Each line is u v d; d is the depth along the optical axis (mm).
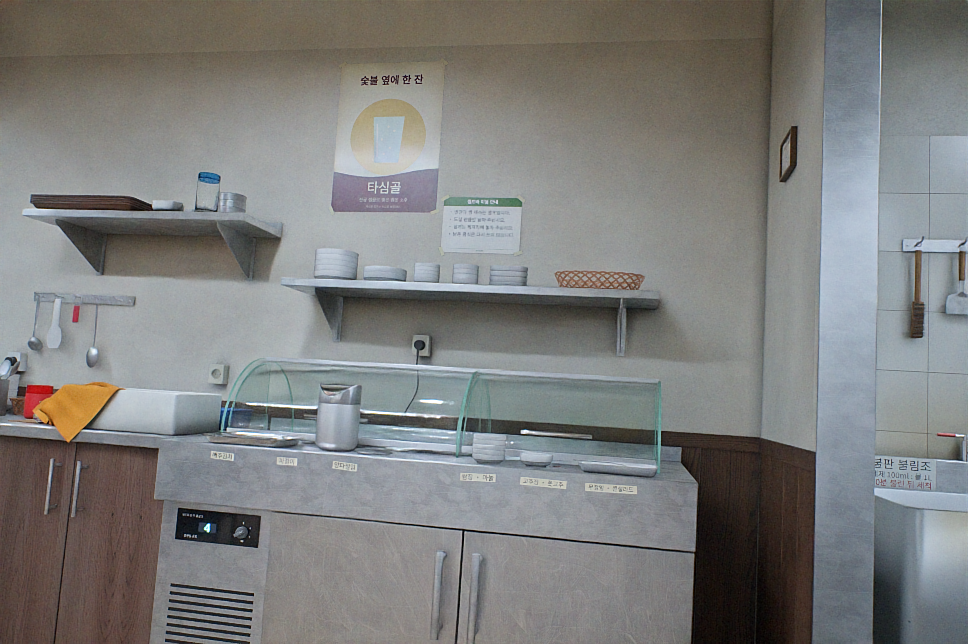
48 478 2339
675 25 2777
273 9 3087
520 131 2842
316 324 2910
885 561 2062
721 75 2727
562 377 2416
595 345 2708
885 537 2071
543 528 1965
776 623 2183
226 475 2140
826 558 1753
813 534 1799
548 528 1963
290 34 3061
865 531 1744
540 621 1944
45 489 2386
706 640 2540
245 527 2162
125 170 3134
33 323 3137
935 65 2598
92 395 2383
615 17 2822
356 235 2918
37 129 3233
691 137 2724
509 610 1961
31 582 2361
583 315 2727
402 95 2944
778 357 2322
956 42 2593
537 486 1979
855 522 1750
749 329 2618
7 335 3154
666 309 2676
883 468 2438
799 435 1986
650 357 2669
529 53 2868
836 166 1841
